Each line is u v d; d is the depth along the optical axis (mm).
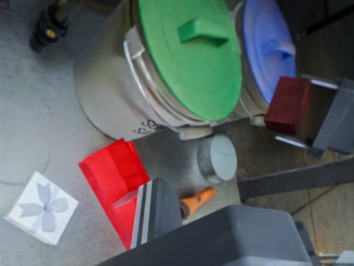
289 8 3593
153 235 132
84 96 580
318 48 4286
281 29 727
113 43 478
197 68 489
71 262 579
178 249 102
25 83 529
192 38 482
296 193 3551
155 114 484
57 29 481
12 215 470
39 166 541
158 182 161
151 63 431
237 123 2673
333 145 497
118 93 518
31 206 490
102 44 504
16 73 519
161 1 434
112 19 485
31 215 490
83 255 597
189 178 835
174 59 449
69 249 577
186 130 530
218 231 96
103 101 554
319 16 4365
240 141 2699
